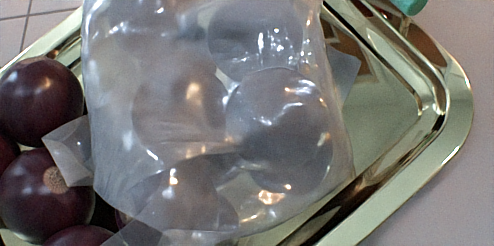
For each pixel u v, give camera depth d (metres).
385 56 0.514
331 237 0.448
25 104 0.475
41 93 0.479
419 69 0.497
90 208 0.473
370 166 0.481
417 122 0.487
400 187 0.454
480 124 0.482
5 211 0.446
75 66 0.575
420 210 0.463
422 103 0.491
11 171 0.452
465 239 0.447
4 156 0.483
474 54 0.508
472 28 0.518
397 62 0.508
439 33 0.522
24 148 0.549
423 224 0.458
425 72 0.494
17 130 0.483
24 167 0.450
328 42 0.536
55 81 0.489
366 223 0.448
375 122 0.498
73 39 0.573
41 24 0.607
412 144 0.475
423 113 0.487
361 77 0.517
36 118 0.479
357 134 0.497
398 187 0.454
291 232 0.473
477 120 0.484
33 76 0.482
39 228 0.445
